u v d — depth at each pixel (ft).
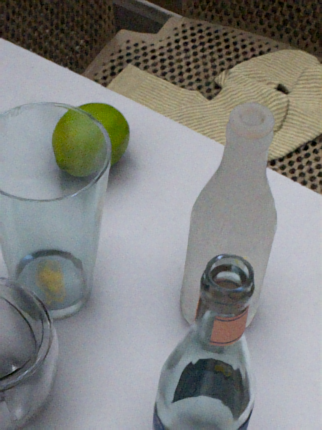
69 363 2.261
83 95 2.721
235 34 4.224
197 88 4.094
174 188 2.524
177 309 2.326
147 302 2.340
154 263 2.400
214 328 1.626
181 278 2.372
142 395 2.208
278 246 2.411
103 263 2.407
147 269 2.391
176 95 4.021
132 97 4.025
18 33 3.696
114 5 6.102
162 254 2.413
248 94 3.933
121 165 2.574
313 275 2.360
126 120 2.485
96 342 2.288
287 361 2.236
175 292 2.352
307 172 3.790
